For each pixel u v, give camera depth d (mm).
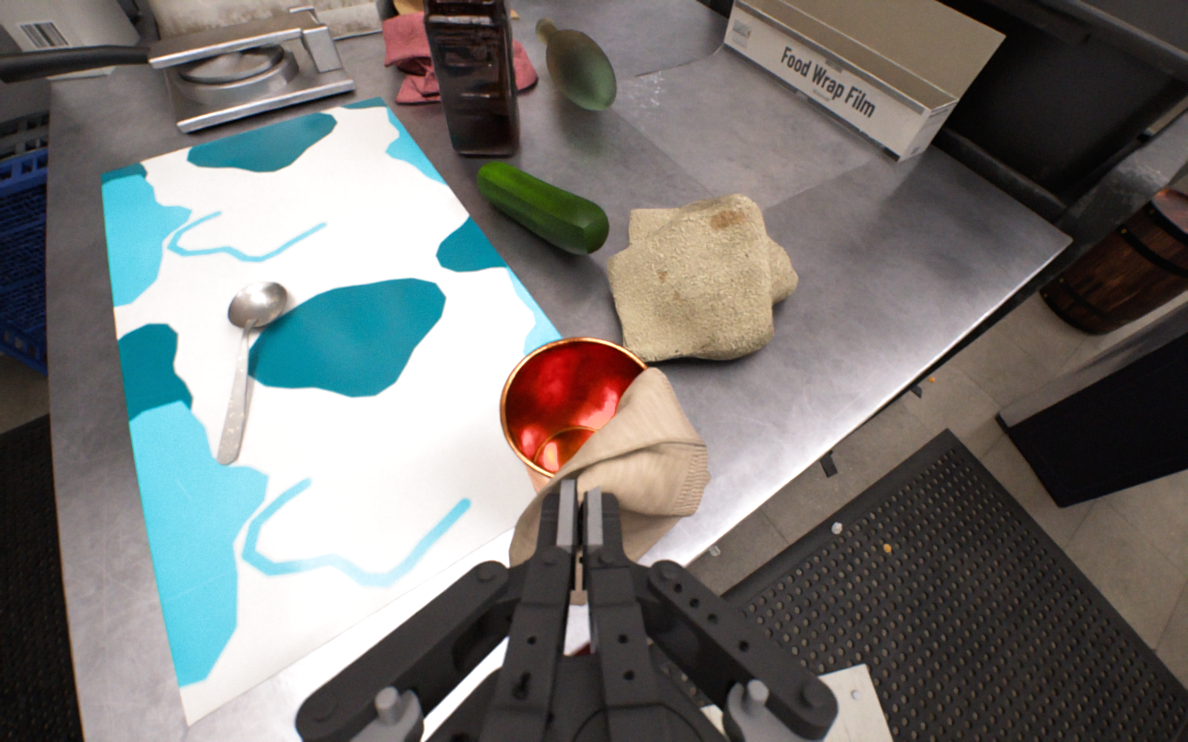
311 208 405
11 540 902
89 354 308
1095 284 1450
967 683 939
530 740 83
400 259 381
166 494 263
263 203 404
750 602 995
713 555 1049
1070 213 498
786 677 104
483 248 396
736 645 112
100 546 245
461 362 333
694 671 123
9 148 804
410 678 103
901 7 513
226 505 264
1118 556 1127
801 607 998
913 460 1223
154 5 473
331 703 91
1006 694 929
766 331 320
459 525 272
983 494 1183
